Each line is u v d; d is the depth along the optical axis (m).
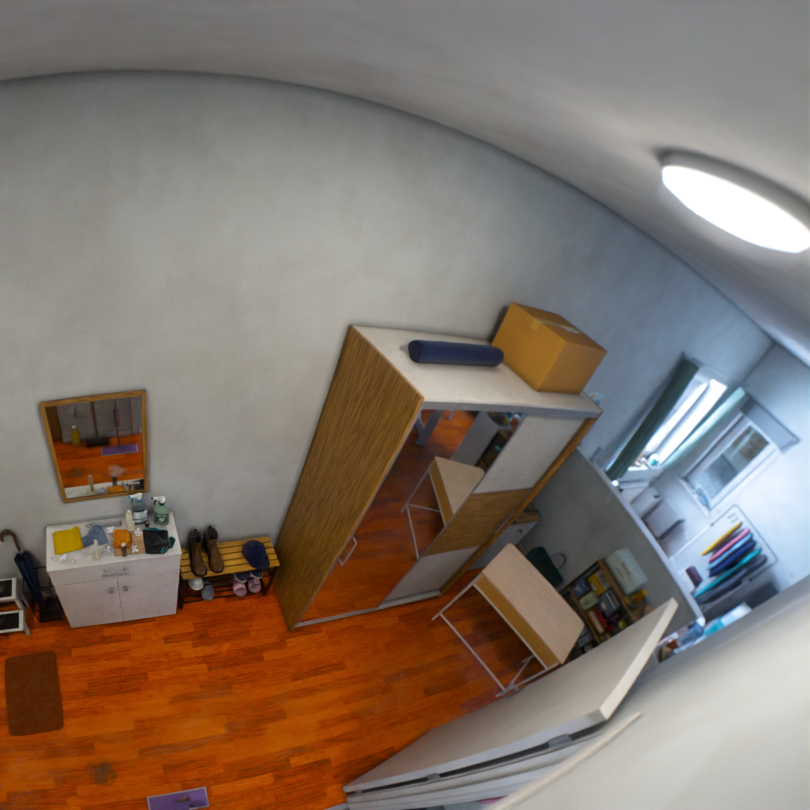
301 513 2.604
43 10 0.301
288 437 2.259
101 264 1.356
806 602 0.376
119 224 1.239
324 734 2.597
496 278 1.473
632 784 0.338
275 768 2.477
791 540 1.716
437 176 1.096
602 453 2.846
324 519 2.305
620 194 0.657
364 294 1.566
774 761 0.138
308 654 2.950
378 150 1.036
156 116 0.936
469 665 2.834
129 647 2.993
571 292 1.492
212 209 1.231
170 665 2.914
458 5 0.167
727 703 0.325
